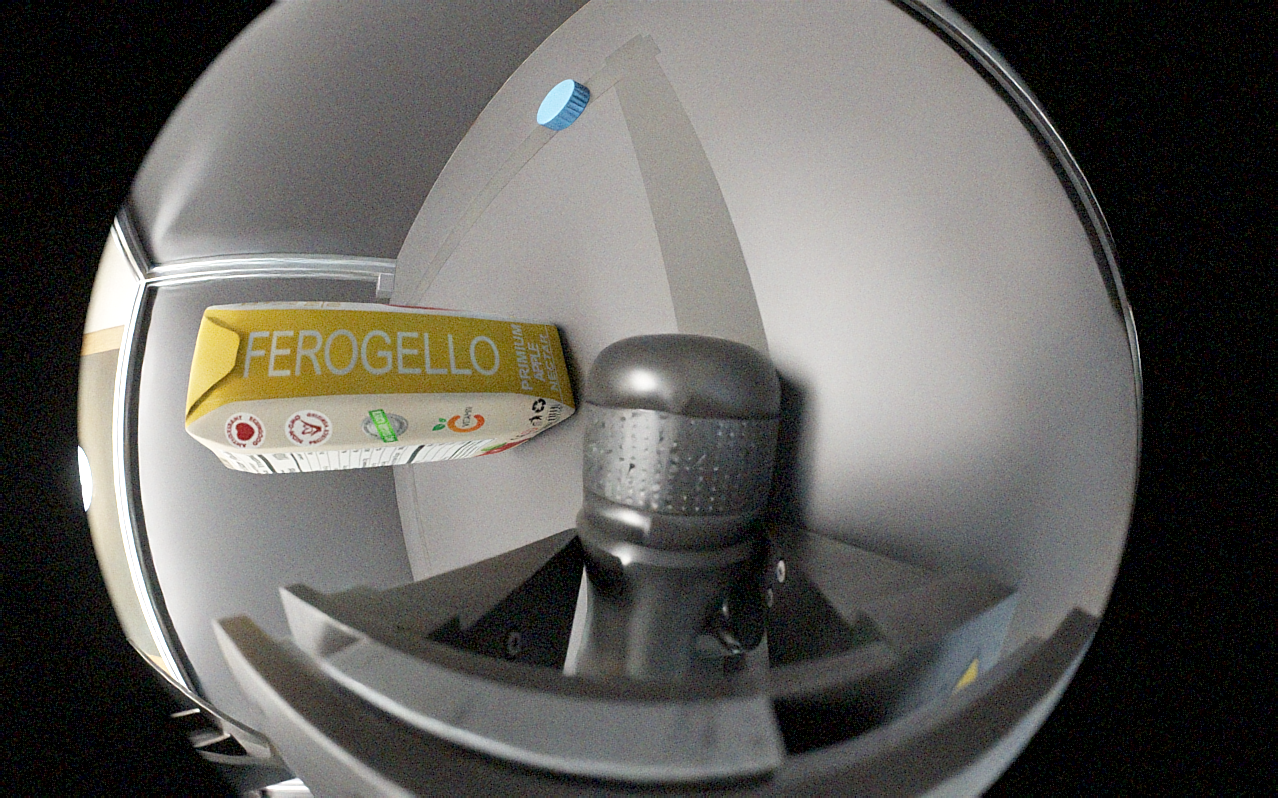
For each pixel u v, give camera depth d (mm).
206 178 136
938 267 66
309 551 449
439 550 403
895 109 57
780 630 68
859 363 91
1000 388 54
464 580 66
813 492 103
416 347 127
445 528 370
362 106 228
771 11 71
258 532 376
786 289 107
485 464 272
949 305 65
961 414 65
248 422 75
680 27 113
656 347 82
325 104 189
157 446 207
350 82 179
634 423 82
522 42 219
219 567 284
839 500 96
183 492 251
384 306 128
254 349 77
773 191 104
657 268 146
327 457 117
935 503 71
